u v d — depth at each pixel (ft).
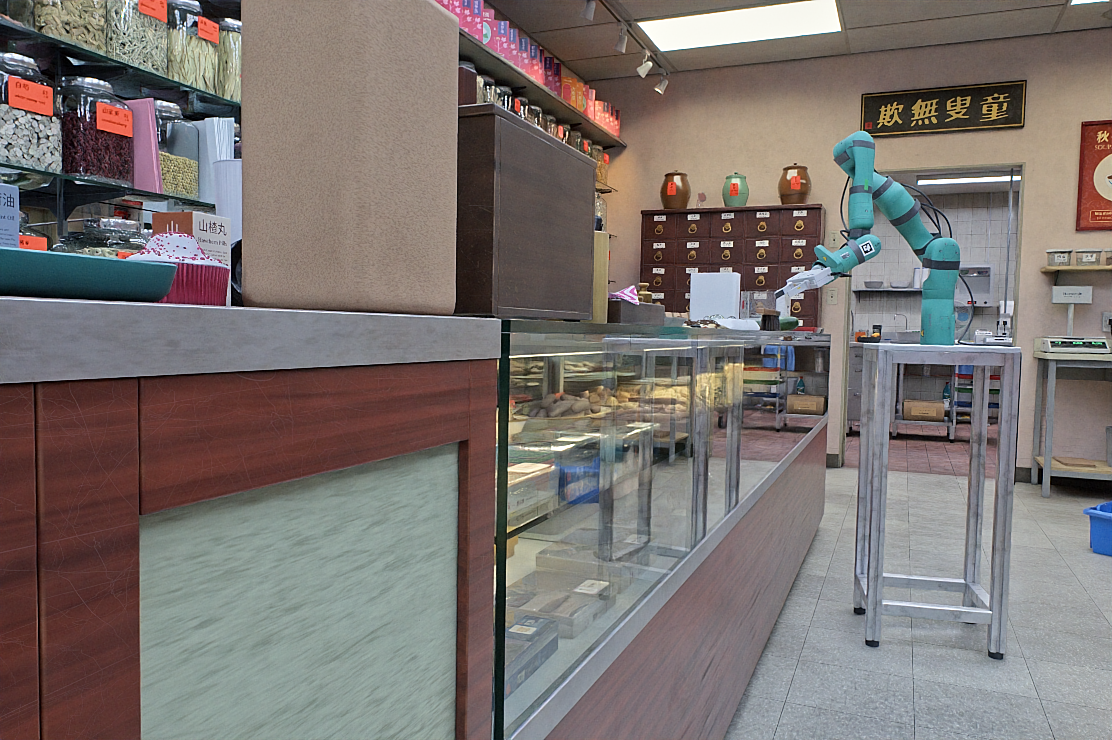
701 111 20.423
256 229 1.978
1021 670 7.817
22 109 7.090
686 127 20.582
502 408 4.692
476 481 2.292
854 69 19.043
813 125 19.439
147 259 1.780
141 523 1.322
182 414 1.344
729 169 20.227
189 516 1.412
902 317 32.488
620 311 3.656
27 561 1.113
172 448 1.328
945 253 8.365
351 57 1.870
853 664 7.883
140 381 1.272
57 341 1.131
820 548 12.153
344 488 1.805
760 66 19.838
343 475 1.800
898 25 17.244
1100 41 17.208
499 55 14.458
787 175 18.940
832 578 10.663
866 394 9.175
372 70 1.923
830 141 19.311
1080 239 17.501
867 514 9.237
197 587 1.434
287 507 1.638
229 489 1.445
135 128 8.227
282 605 1.636
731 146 20.183
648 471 7.052
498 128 2.517
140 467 1.279
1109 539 12.015
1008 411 7.951
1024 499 16.171
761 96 19.860
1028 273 17.895
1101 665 7.974
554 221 2.943
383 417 1.867
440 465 2.180
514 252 2.653
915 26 17.281
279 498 1.616
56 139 7.379
